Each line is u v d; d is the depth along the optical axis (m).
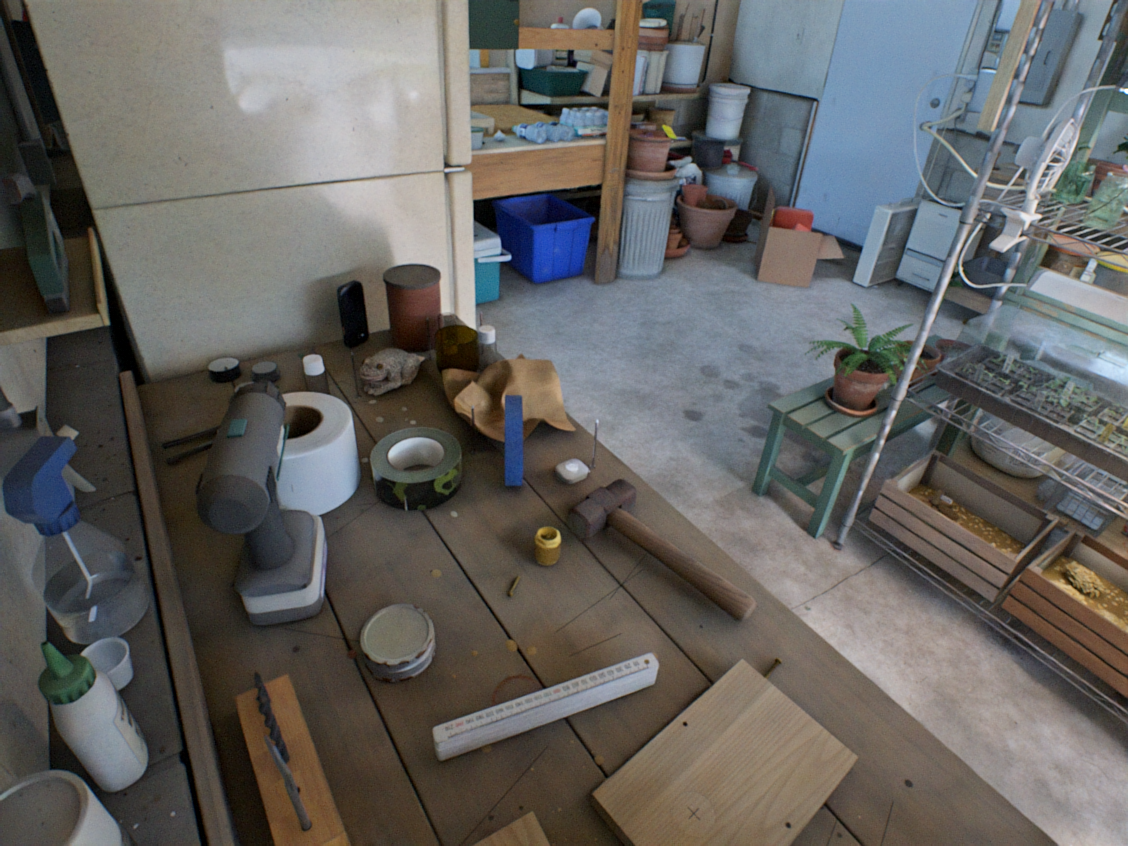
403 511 0.870
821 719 0.651
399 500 0.861
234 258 1.127
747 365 3.126
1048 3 1.250
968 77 1.535
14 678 0.518
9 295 0.721
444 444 0.916
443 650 0.694
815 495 2.120
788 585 1.967
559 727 0.629
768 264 3.995
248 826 0.535
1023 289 1.856
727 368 3.089
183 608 0.704
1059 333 1.815
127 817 0.505
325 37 1.041
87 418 0.946
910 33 3.970
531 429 1.000
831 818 0.570
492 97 4.116
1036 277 1.574
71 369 1.056
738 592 0.746
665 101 5.010
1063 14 3.236
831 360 3.225
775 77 4.875
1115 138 3.282
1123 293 1.718
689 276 4.056
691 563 0.781
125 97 0.928
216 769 0.544
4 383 0.773
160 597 0.688
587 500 0.854
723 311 3.641
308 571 0.678
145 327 1.096
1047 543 2.187
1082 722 1.620
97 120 0.922
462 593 0.761
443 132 1.245
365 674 0.664
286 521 0.721
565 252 3.791
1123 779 1.495
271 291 1.193
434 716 0.630
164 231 1.043
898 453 2.586
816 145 4.739
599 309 3.560
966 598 1.774
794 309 3.728
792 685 0.683
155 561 0.729
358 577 0.770
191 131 0.998
